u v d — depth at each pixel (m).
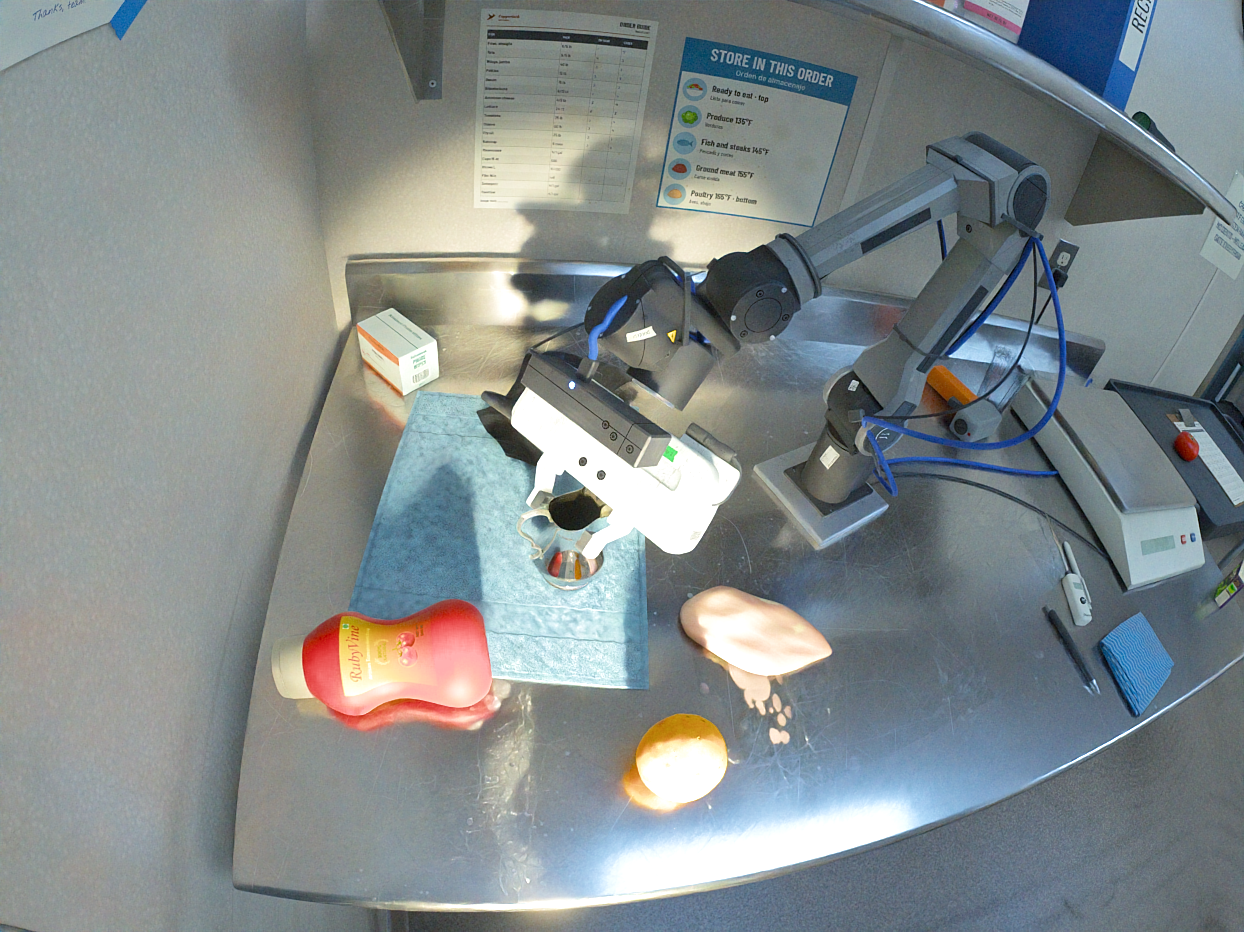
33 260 0.200
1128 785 1.236
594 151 0.710
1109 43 0.361
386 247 0.774
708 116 0.685
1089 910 0.962
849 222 0.413
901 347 0.535
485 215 0.762
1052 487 0.766
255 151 0.476
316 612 0.501
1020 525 0.697
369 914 0.766
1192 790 1.178
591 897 0.369
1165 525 0.670
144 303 0.330
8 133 0.149
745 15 0.581
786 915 1.051
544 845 0.393
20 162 0.167
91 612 0.269
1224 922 0.754
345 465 0.628
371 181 0.696
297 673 0.411
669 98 0.664
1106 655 0.546
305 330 0.706
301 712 0.434
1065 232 0.830
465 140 0.677
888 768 0.458
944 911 1.035
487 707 0.468
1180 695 0.510
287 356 0.647
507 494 0.624
